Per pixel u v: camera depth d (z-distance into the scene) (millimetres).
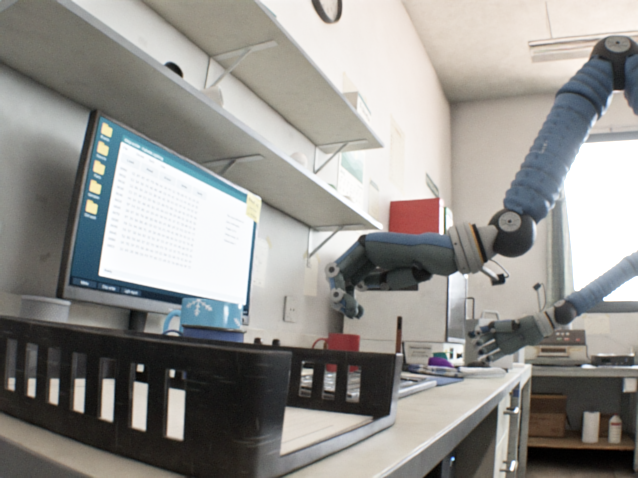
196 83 1274
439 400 637
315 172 1899
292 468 234
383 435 363
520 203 736
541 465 3068
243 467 201
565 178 760
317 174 1923
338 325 2049
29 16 636
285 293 1665
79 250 747
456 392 766
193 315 703
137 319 975
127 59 763
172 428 291
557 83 4056
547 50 2988
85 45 720
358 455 290
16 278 795
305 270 1801
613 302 3623
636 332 3473
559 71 3865
